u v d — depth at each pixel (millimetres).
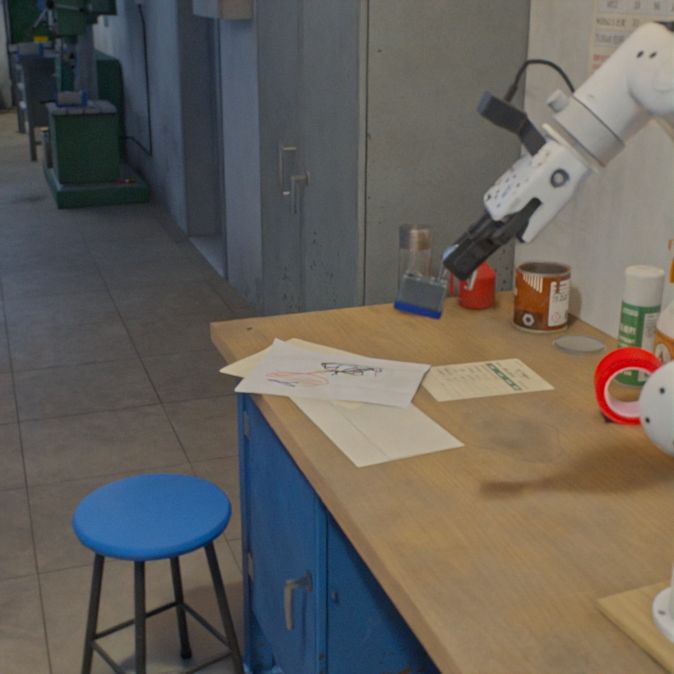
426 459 1455
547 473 1413
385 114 2081
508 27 2109
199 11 4424
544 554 1214
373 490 1367
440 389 1702
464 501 1338
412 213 2172
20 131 10150
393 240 2177
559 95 1003
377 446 1490
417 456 1464
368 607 1696
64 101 6891
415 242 2027
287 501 1780
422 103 2100
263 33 2670
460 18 2069
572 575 1172
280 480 1811
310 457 1461
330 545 1632
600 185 1944
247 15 4142
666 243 1772
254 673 2229
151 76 6694
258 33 2716
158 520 1925
